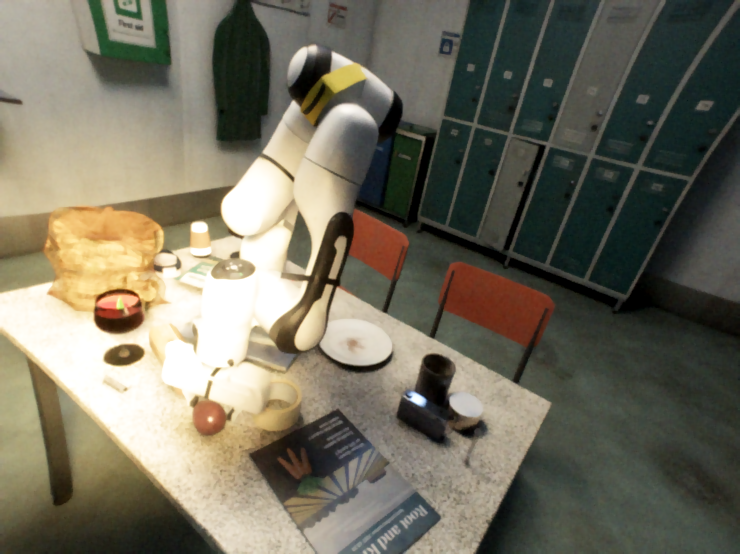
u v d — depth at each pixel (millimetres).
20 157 2424
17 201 2486
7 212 2476
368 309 1324
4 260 2526
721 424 2336
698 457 2088
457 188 3685
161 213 3182
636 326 3137
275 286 763
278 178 899
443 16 3794
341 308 1303
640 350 2849
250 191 890
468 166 3575
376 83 765
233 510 712
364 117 698
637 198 2953
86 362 942
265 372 813
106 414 834
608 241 3131
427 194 3867
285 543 680
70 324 1040
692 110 2683
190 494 724
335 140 690
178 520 1409
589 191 3109
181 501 712
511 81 3202
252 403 798
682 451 2098
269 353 1045
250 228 903
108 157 2743
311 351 1102
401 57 4125
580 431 2085
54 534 1354
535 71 3092
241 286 696
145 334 1053
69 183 2632
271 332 727
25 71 2329
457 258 3683
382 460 842
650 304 3496
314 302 714
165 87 2852
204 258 1429
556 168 3192
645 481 1892
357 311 1304
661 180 2850
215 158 3366
